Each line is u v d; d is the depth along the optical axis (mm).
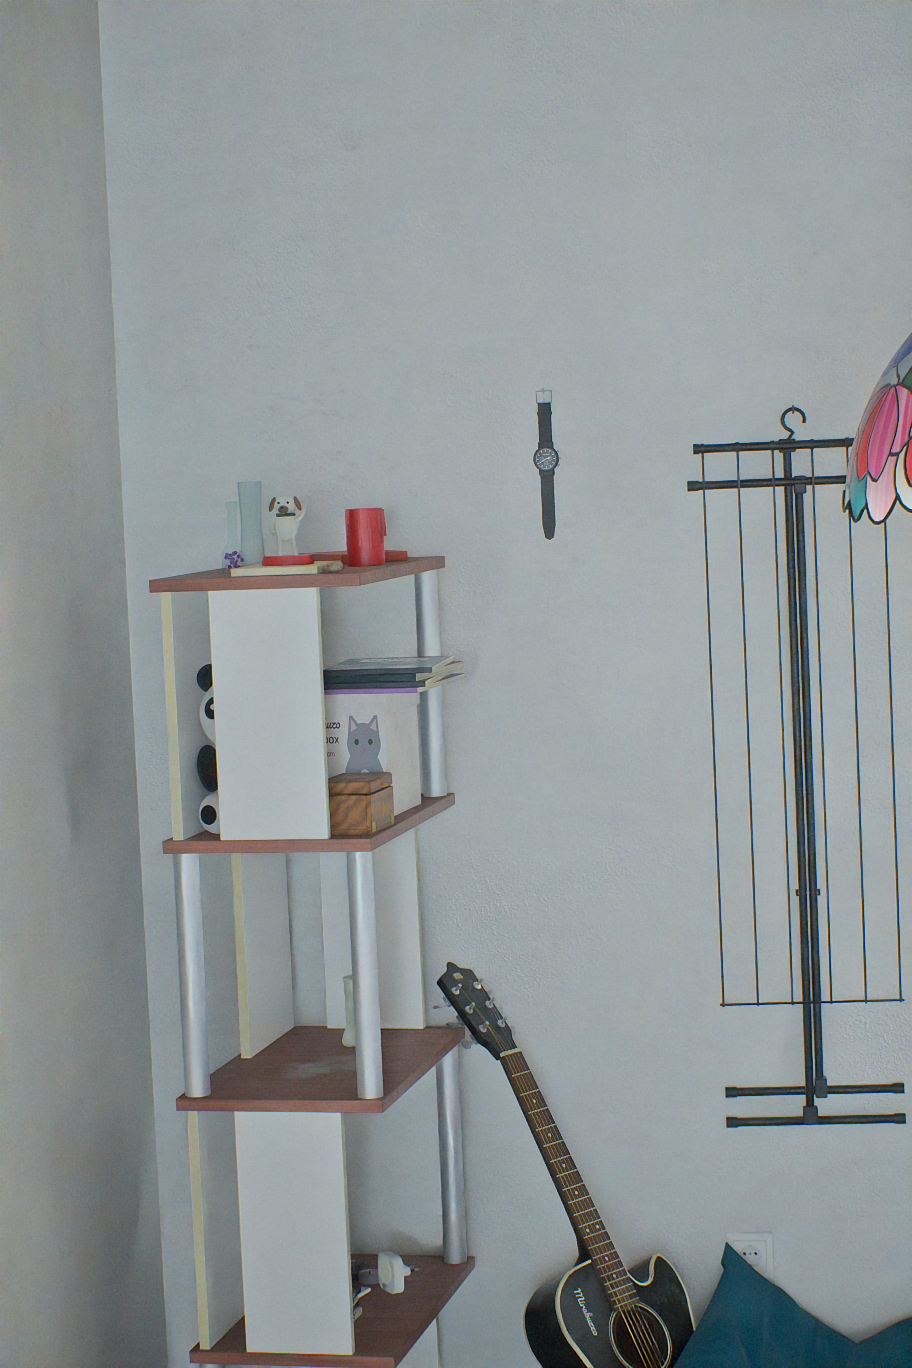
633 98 4864
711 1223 5009
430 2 4885
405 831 4534
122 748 4944
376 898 4889
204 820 4419
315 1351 4424
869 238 4843
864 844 4928
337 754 4574
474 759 4984
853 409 4869
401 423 4949
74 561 4647
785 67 4834
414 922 4878
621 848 4971
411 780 4685
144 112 4949
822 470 4883
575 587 4942
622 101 4866
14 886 4214
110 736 4858
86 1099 4602
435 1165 5050
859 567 4890
